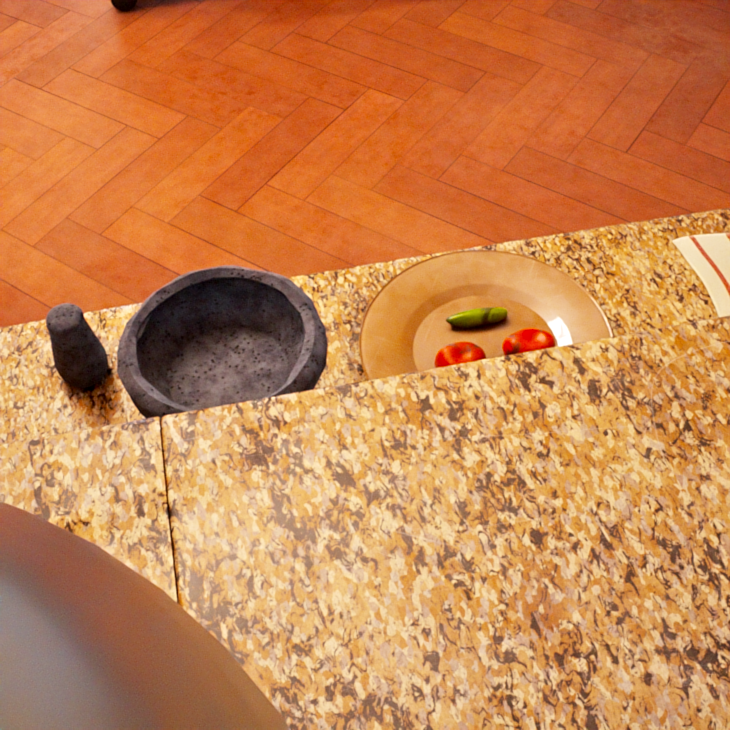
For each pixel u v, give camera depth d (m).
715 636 0.552
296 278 1.125
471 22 3.023
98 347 1.011
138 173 2.618
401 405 0.665
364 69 2.878
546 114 2.719
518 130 2.677
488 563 0.589
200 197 2.546
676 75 2.827
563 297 1.069
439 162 2.601
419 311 1.072
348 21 3.047
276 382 0.964
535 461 0.633
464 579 0.583
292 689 0.543
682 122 2.686
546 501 0.614
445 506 0.615
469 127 2.690
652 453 0.633
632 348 0.688
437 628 0.564
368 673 0.548
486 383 0.674
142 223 2.493
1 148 2.717
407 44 2.955
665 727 0.520
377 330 1.046
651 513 0.605
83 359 0.998
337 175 2.581
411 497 0.620
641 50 2.911
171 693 0.181
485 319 1.052
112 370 1.049
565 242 1.146
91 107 2.816
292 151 2.649
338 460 0.639
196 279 0.977
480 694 0.537
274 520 0.612
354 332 1.070
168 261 2.404
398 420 0.657
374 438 0.649
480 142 2.648
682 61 2.872
